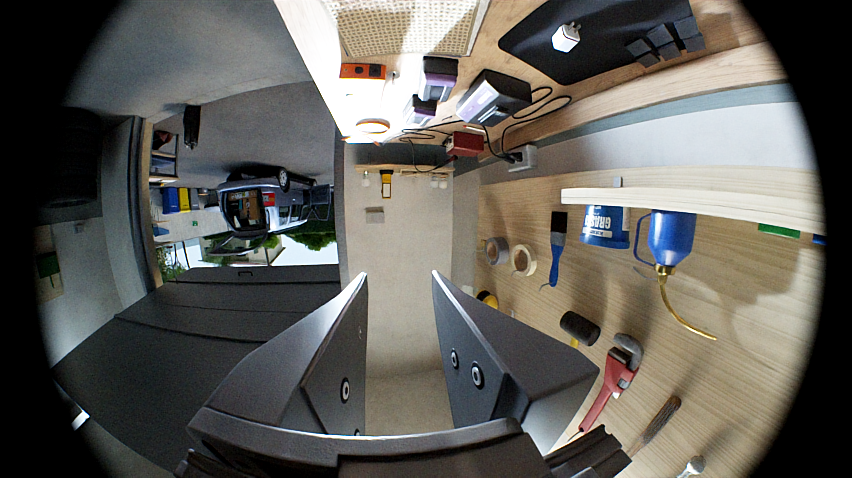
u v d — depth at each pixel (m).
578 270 0.450
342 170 1.272
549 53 0.245
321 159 4.230
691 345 0.158
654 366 0.219
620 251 0.330
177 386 0.425
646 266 0.269
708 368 0.115
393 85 0.376
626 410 0.248
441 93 0.393
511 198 0.737
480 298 0.895
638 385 0.241
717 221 0.130
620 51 0.171
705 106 0.111
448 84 0.333
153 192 2.896
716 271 0.133
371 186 1.341
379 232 1.418
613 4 0.094
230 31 0.491
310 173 5.819
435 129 0.736
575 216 0.454
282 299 1.356
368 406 1.332
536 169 0.624
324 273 1.869
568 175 0.460
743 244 0.087
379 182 1.348
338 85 0.385
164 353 0.535
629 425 0.226
